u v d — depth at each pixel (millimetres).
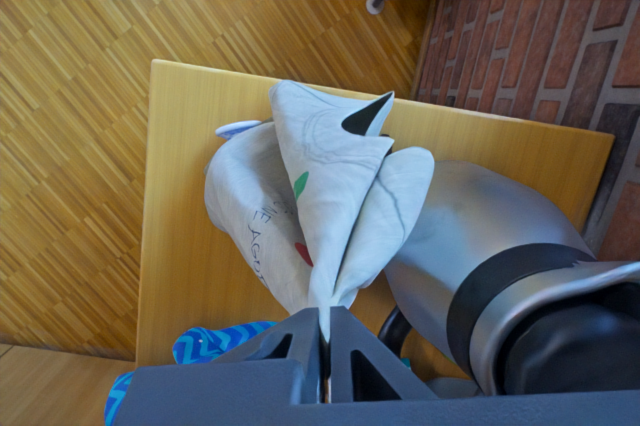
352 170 169
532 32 582
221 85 375
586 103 441
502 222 245
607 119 404
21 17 1156
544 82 526
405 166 172
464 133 385
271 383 73
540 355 180
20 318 1418
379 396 108
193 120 384
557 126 383
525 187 285
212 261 423
